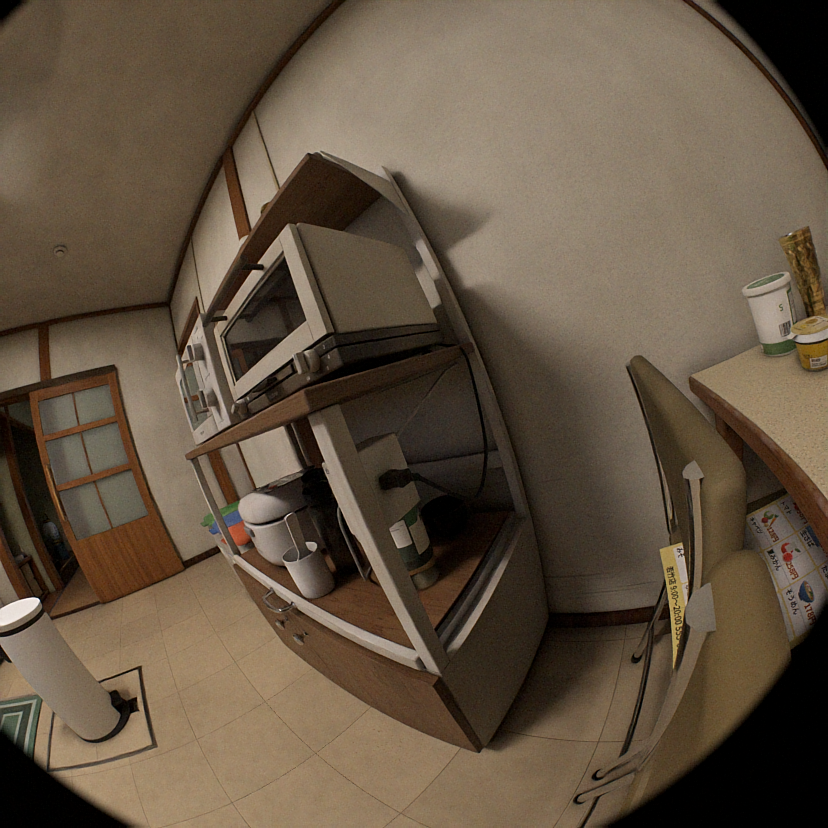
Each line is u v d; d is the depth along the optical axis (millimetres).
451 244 614
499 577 416
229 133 1142
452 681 255
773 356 124
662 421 157
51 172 610
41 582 1131
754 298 143
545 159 416
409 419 444
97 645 666
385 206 702
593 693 246
